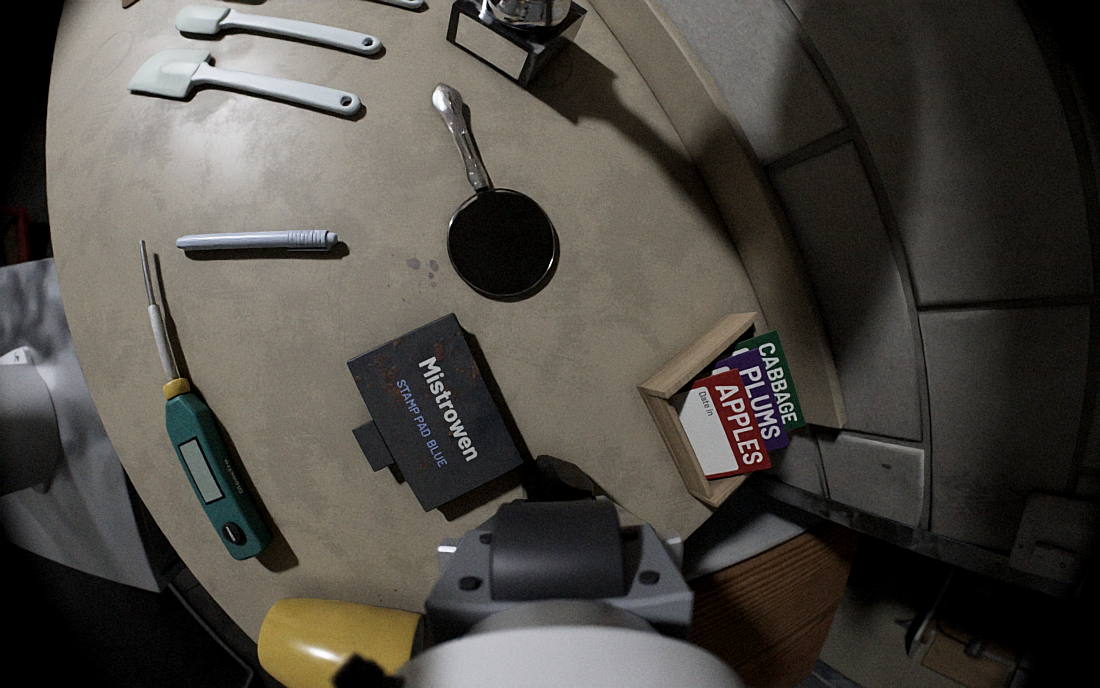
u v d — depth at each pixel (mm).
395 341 211
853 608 955
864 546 1175
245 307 191
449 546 130
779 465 451
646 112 299
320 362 209
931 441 220
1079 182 56
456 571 93
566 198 269
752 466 260
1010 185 100
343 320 215
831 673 683
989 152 104
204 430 163
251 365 191
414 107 232
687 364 266
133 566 183
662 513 290
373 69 220
